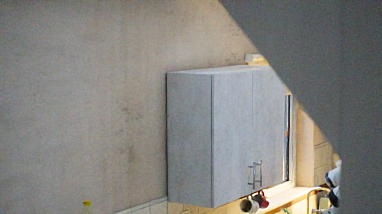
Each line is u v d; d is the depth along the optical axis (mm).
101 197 3508
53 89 3195
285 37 1346
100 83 3453
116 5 3513
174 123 3879
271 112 4256
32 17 3062
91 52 3387
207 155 3785
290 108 5498
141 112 3729
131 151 3681
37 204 3153
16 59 3003
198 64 4136
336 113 1305
